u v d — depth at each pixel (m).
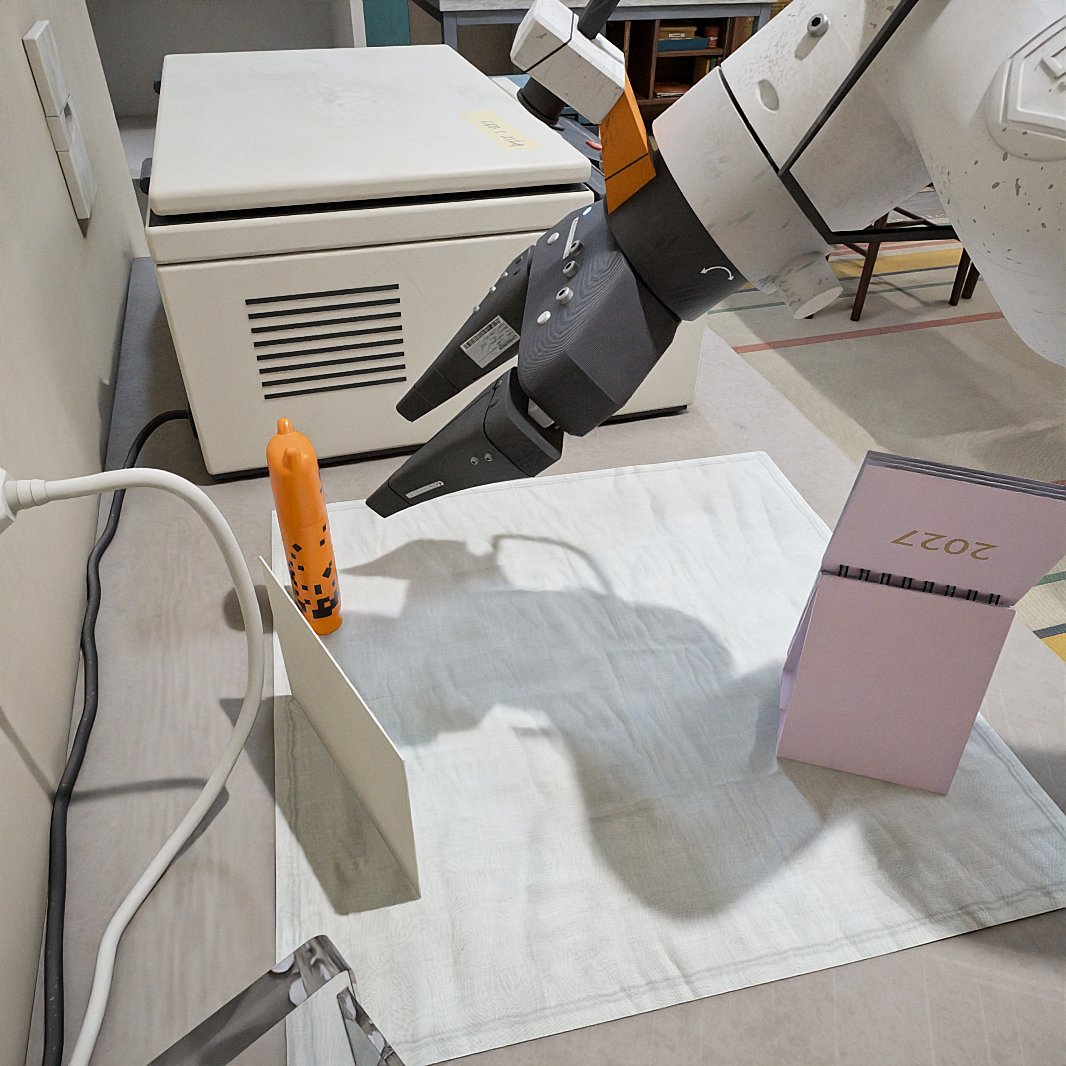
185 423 0.636
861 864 0.367
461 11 2.275
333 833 0.374
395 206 0.502
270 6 1.567
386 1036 0.311
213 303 0.502
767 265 0.297
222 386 0.534
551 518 0.551
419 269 0.526
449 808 0.385
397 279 0.526
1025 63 0.208
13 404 0.426
